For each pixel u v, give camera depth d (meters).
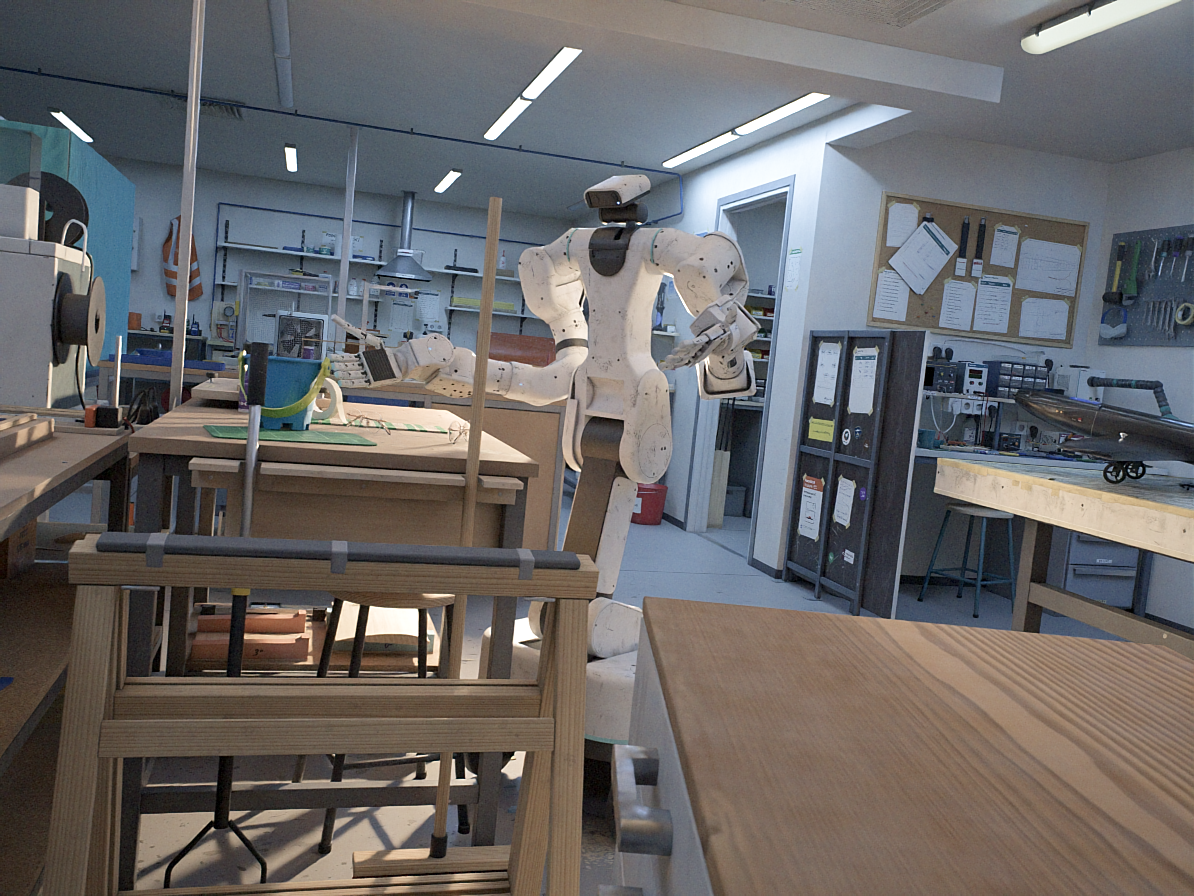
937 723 0.855
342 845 2.183
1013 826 0.665
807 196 5.455
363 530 1.984
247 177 9.512
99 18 4.896
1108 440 2.496
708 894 0.588
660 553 5.898
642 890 0.917
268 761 2.566
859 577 4.707
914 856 0.608
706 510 6.777
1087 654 1.149
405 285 9.990
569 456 2.481
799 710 0.851
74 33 5.212
